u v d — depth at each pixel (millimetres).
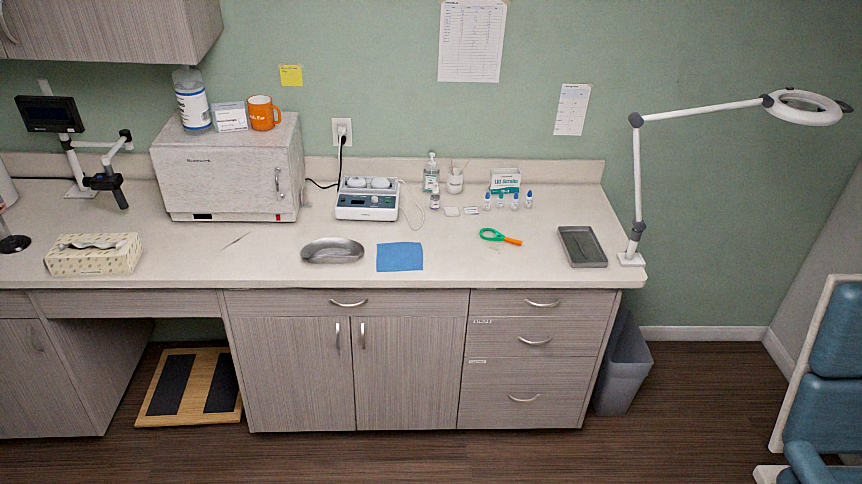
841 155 2319
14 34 1614
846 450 1748
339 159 2122
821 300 1631
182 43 1642
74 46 1638
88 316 1895
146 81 2031
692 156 2293
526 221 2103
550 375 2161
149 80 2029
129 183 2206
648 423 2515
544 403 2258
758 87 2133
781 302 2789
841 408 1678
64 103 1911
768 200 2434
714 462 2381
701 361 2806
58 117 1938
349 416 2259
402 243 1972
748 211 2463
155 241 1935
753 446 2449
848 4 1973
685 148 2271
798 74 2111
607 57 2042
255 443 2370
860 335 1574
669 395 2638
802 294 2652
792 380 1748
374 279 1822
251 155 1843
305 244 1950
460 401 2232
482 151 2242
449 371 2127
